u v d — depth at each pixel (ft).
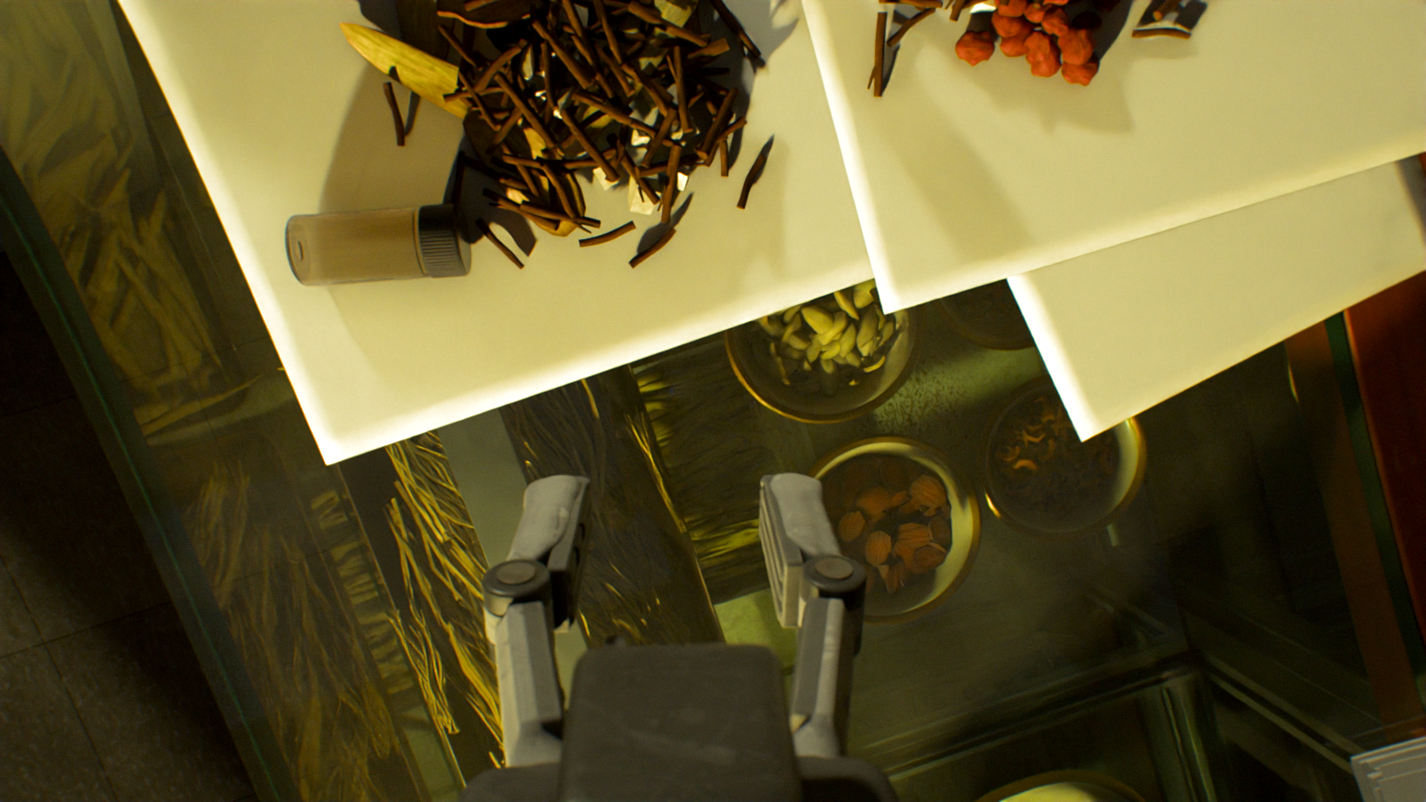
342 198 1.252
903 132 1.302
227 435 4.304
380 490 1.940
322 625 4.457
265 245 1.252
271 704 4.487
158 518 4.327
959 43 1.273
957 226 1.327
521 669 0.485
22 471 4.251
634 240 1.292
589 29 1.173
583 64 1.190
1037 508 2.023
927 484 1.967
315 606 4.443
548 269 1.287
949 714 2.177
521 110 1.169
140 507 4.314
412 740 4.570
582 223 1.245
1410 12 1.342
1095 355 1.371
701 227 1.297
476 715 1.998
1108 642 2.859
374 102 1.240
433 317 1.282
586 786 0.285
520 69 1.186
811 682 0.480
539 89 1.208
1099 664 2.187
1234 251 1.368
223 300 4.224
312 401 1.284
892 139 1.302
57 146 3.391
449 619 1.873
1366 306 1.397
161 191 4.143
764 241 1.307
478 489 1.361
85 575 4.334
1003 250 1.337
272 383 4.290
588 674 0.332
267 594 4.416
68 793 4.460
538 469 1.830
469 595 1.834
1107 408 1.383
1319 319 1.393
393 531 1.890
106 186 3.863
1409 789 1.440
